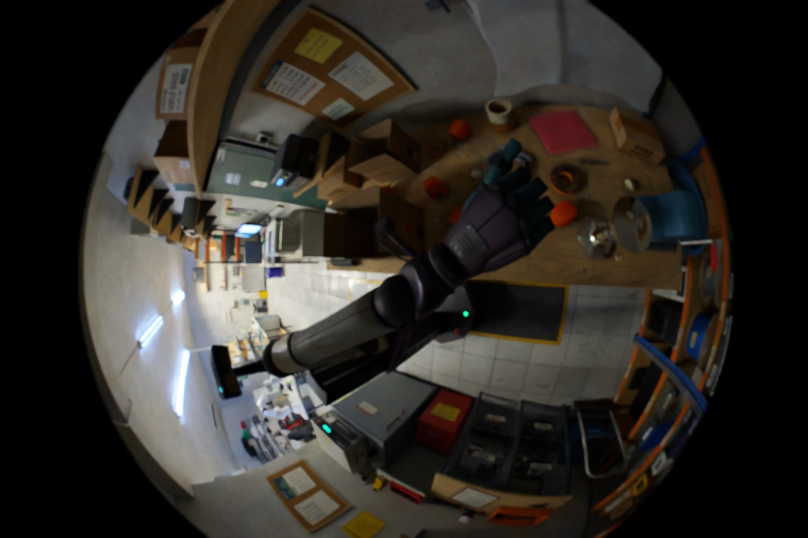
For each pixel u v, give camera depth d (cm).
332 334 26.0
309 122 56.5
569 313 100.0
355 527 35.8
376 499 64.5
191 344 257.3
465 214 17.0
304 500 48.4
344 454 81.7
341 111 52.8
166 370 83.6
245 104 32.0
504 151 13.5
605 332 80.4
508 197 13.3
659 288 19.4
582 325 93.1
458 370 153.2
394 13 12.4
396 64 32.4
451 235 19.2
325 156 64.7
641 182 20.1
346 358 52.7
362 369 65.2
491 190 14.4
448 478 57.8
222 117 29.3
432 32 19.1
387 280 25.0
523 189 13.3
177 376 114.2
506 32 6.7
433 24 16.0
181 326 208.3
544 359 109.9
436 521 44.1
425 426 116.1
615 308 76.1
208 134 24.0
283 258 285.9
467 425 101.3
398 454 108.6
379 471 80.0
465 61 28.7
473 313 120.1
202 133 18.5
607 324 79.8
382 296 23.6
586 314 91.5
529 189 13.2
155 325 84.3
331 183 84.9
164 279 140.3
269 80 26.2
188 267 294.5
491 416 108.1
